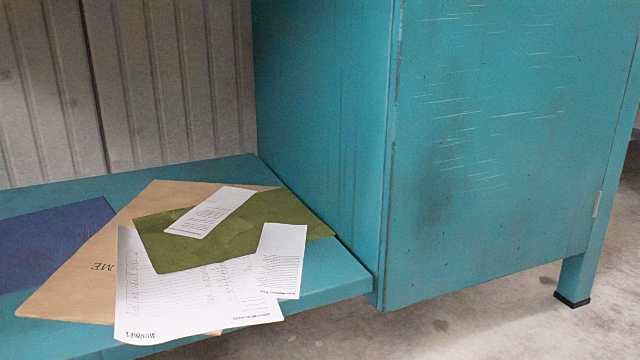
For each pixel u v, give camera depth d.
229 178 1.092
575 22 0.736
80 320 0.664
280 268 0.779
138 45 1.096
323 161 0.892
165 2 1.088
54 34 1.024
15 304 0.698
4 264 0.786
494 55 0.696
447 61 0.667
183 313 0.675
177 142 1.208
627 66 0.817
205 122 1.219
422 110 0.679
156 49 1.114
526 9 0.691
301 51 0.902
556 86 0.767
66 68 1.055
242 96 1.234
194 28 1.131
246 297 0.708
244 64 1.207
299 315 0.991
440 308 1.013
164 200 0.984
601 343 0.923
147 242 0.836
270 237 0.858
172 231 0.869
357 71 0.730
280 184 1.064
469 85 0.697
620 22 0.774
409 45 0.635
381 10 0.649
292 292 0.725
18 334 0.644
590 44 0.765
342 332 0.947
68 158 1.120
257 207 0.957
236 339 0.929
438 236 0.777
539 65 0.737
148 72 1.125
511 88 0.731
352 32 0.725
